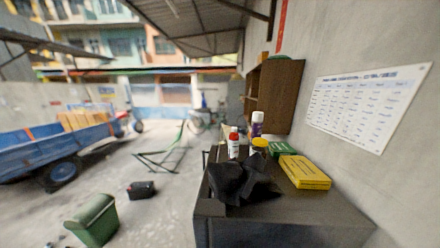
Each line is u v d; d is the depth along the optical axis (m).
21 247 1.240
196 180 2.136
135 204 1.696
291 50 0.840
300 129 0.727
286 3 0.918
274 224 0.336
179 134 3.089
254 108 1.100
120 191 1.914
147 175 2.267
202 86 5.681
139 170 2.408
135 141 3.754
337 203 0.385
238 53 4.606
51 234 1.350
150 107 6.182
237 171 0.392
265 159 0.581
